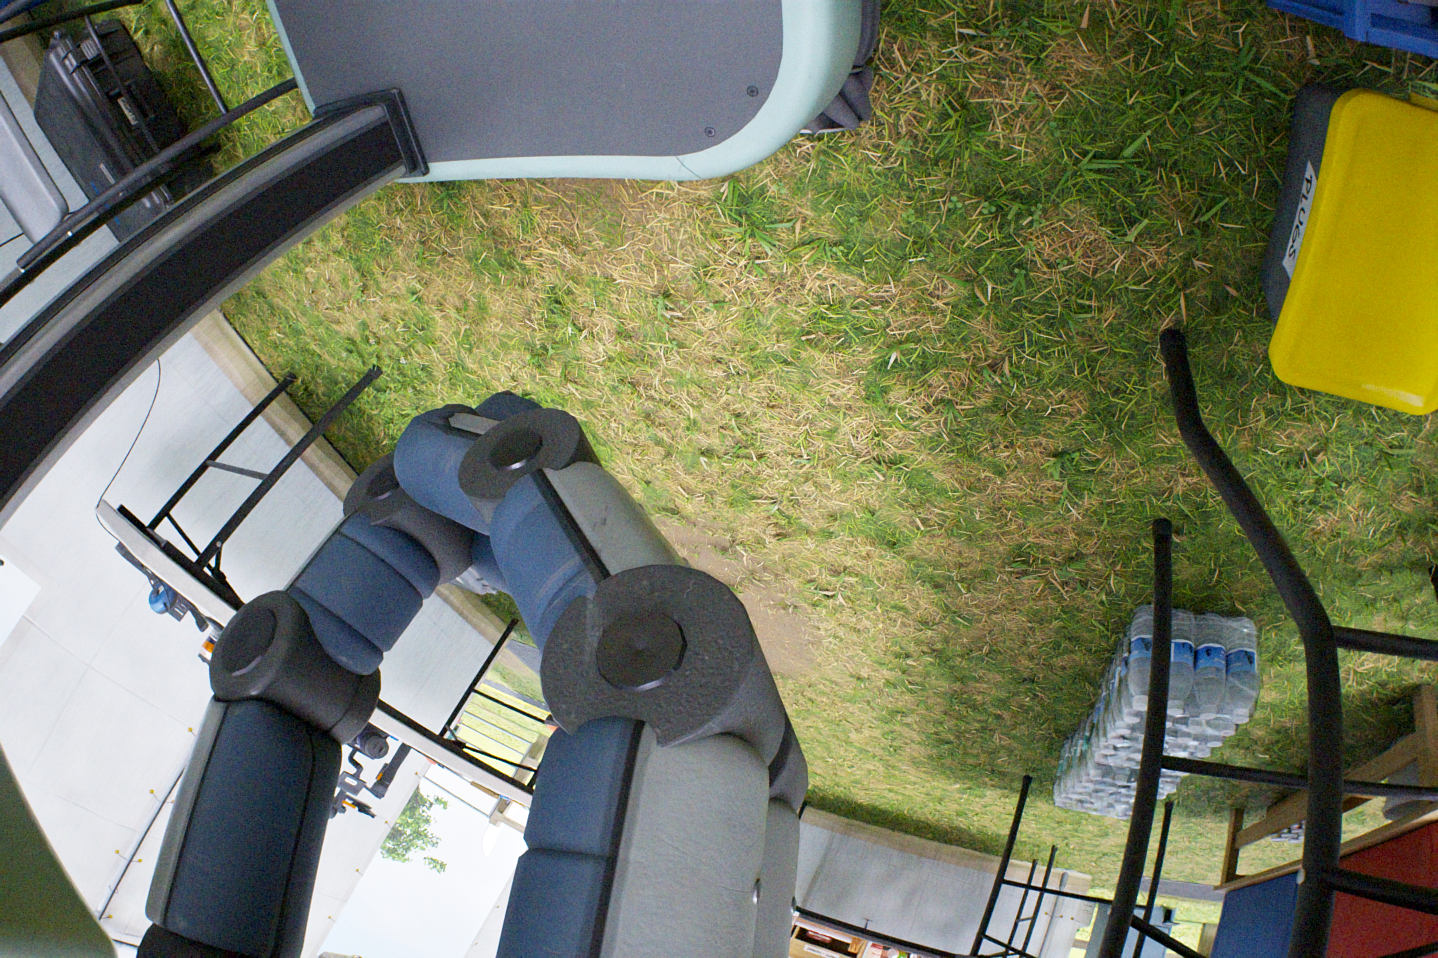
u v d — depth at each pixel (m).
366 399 1.542
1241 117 0.350
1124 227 0.509
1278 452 0.588
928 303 0.709
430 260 1.018
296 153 0.394
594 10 0.337
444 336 1.197
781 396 0.956
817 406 0.940
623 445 1.230
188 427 1.564
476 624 2.804
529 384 1.214
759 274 0.773
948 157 0.547
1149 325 0.579
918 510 1.030
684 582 0.050
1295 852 1.488
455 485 0.074
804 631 1.599
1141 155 0.440
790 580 1.412
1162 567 0.732
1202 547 0.779
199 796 0.058
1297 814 1.038
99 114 0.723
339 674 0.081
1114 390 0.670
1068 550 0.935
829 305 0.779
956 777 2.116
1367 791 0.416
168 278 0.338
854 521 1.134
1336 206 0.268
